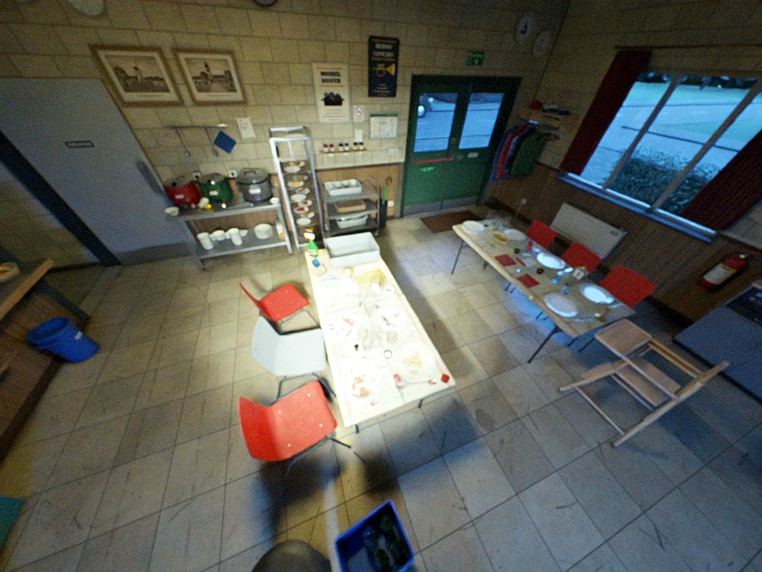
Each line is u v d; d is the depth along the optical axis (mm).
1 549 1508
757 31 2181
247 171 3014
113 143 2641
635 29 2874
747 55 2251
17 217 2848
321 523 1637
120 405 2132
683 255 2902
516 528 1650
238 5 2412
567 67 3599
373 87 3241
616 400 2306
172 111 2729
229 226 3748
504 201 5193
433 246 4096
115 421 2041
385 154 3879
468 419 2141
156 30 2338
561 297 2233
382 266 2506
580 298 2256
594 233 3627
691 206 2696
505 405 2239
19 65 2199
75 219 2984
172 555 1513
